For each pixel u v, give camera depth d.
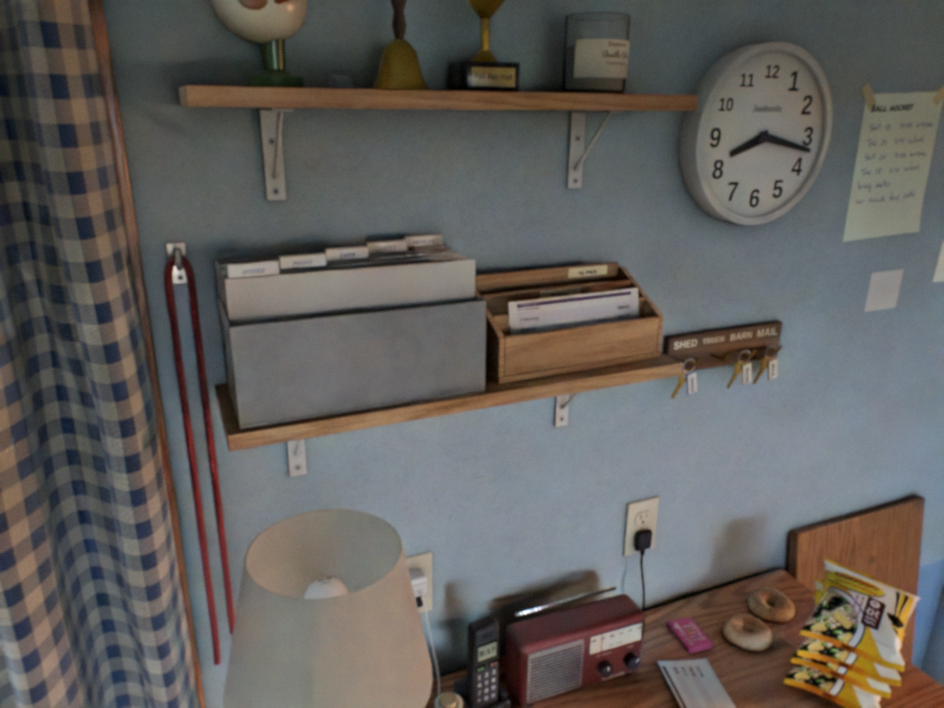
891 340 1.492
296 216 0.927
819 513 1.575
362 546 0.999
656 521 1.369
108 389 0.766
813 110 1.177
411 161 0.966
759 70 1.109
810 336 1.390
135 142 0.829
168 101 0.830
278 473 1.027
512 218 1.053
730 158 1.139
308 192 0.924
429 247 0.988
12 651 0.799
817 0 1.154
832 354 1.431
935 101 1.328
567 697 1.208
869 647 1.127
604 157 1.084
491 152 1.008
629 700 1.203
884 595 1.183
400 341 0.867
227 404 0.888
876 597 1.178
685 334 1.245
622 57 0.924
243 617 0.841
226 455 0.988
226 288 0.794
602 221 1.118
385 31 0.902
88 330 0.744
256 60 0.853
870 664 1.146
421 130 0.959
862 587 1.198
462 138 0.985
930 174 1.385
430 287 0.893
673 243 1.187
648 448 1.307
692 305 1.245
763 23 1.126
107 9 0.780
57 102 0.665
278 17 0.761
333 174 0.930
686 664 1.279
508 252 1.068
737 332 1.285
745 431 1.398
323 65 0.885
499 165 1.019
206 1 0.815
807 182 1.209
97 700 0.974
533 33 0.980
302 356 0.823
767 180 1.183
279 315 0.827
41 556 0.820
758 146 1.154
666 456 1.332
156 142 0.837
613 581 1.378
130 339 0.784
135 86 0.812
